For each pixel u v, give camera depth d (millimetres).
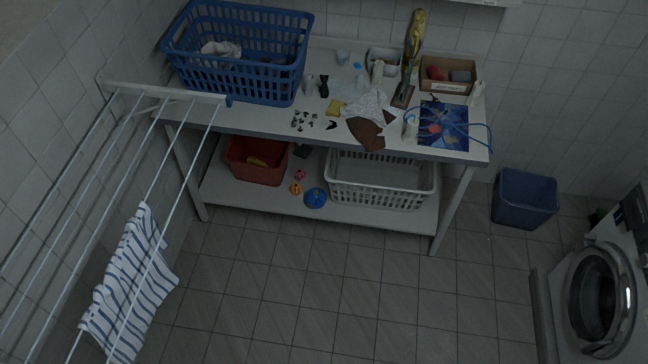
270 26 1963
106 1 1518
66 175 1439
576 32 1924
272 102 1883
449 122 1875
